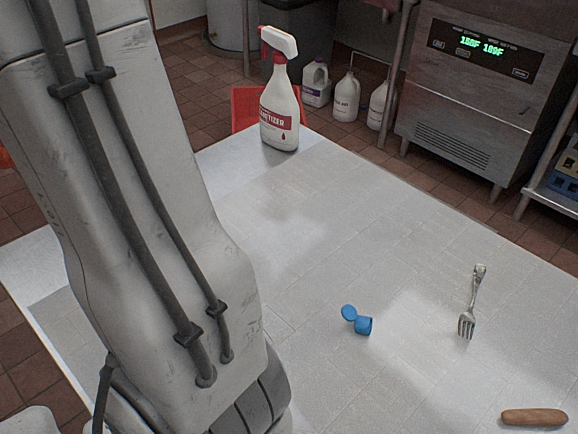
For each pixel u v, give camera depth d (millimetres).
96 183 191
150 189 204
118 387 289
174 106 210
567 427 657
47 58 167
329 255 879
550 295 824
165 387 235
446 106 2226
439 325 773
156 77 199
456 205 2357
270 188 1018
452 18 2007
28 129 181
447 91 2185
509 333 765
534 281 846
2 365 1677
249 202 983
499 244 911
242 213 958
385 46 3187
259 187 1019
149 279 210
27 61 163
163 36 3595
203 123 2851
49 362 1687
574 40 1752
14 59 160
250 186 1021
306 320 773
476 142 2201
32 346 1731
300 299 804
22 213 2241
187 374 242
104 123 188
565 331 771
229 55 3489
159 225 217
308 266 858
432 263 871
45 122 173
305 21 2918
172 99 209
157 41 3527
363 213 966
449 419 660
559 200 2093
